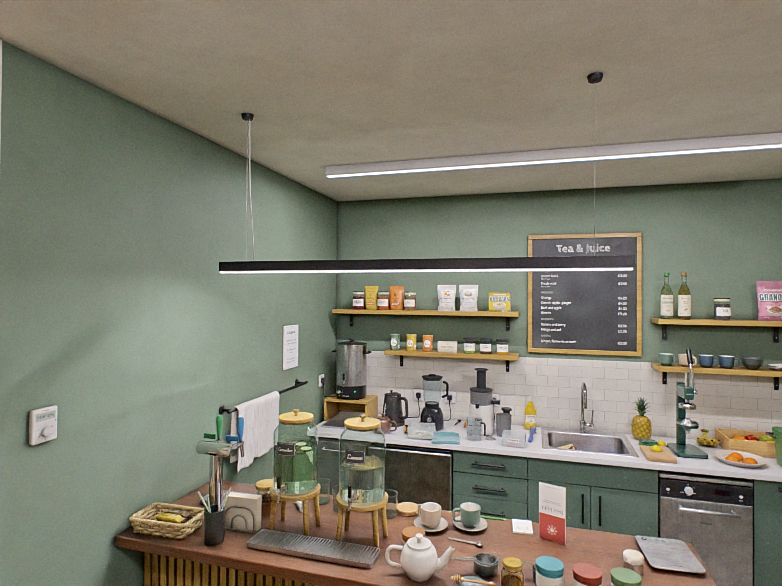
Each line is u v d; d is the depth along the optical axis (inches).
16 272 59.05
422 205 147.53
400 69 64.10
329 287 149.48
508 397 139.20
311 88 70.21
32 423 60.35
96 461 69.94
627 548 70.14
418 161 106.55
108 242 71.80
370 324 151.75
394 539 72.27
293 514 80.24
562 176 120.88
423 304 147.01
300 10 50.93
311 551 67.25
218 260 96.85
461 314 135.43
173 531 71.67
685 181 125.24
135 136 76.60
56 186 63.96
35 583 61.42
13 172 58.67
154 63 62.90
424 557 61.23
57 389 64.18
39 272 61.79
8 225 58.13
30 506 60.78
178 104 76.49
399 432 129.88
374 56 60.65
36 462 61.49
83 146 67.77
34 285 61.18
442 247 145.59
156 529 72.17
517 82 67.77
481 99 73.73
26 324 60.23
